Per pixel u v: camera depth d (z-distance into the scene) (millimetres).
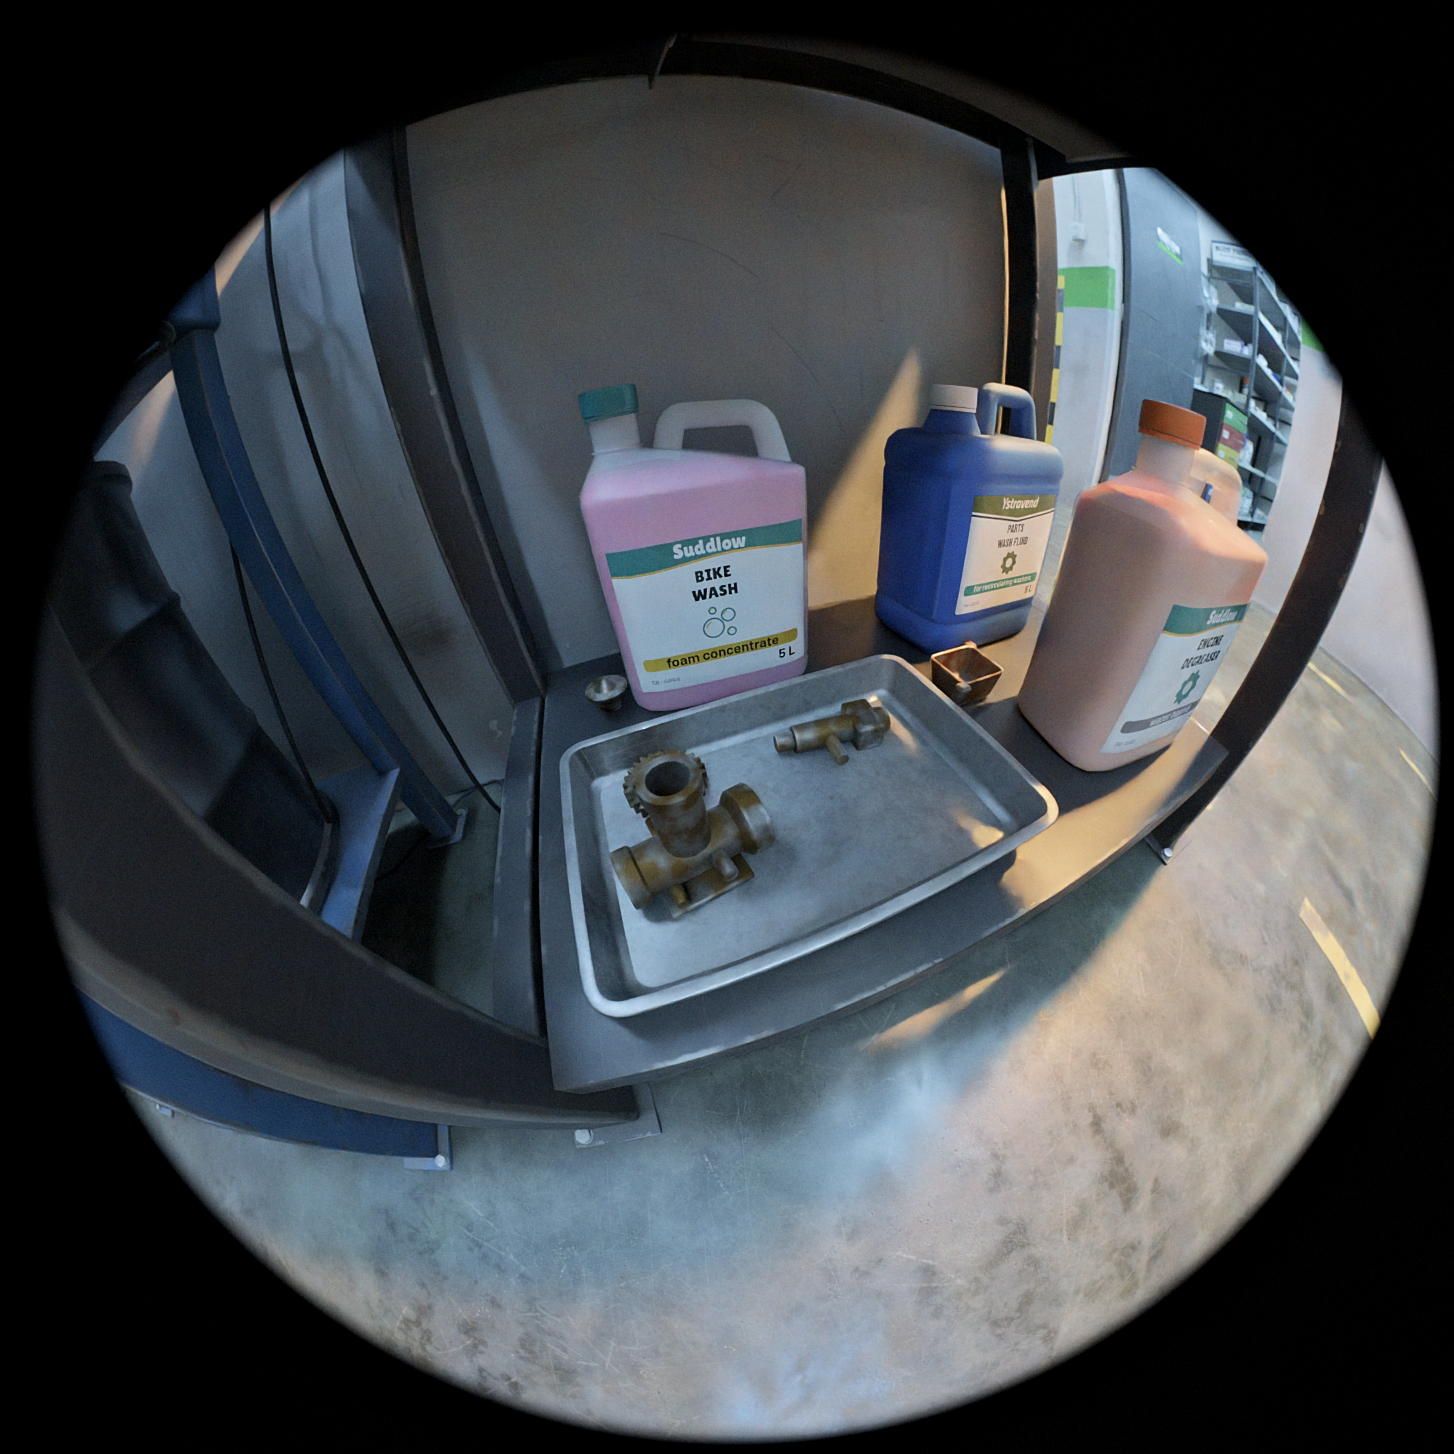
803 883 269
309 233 116
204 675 216
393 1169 223
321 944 87
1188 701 257
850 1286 165
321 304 178
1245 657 663
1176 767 289
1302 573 168
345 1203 179
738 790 270
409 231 154
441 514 322
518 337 285
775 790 330
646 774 225
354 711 380
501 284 244
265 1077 58
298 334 186
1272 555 780
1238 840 364
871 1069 303
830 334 358
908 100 135
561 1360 108
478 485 350
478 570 369
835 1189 231
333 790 426
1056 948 347
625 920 260
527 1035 188
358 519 334
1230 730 283
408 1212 193
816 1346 126
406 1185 214
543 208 202
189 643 201
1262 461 1773
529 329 284
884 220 266
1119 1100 221
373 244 141
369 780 432
